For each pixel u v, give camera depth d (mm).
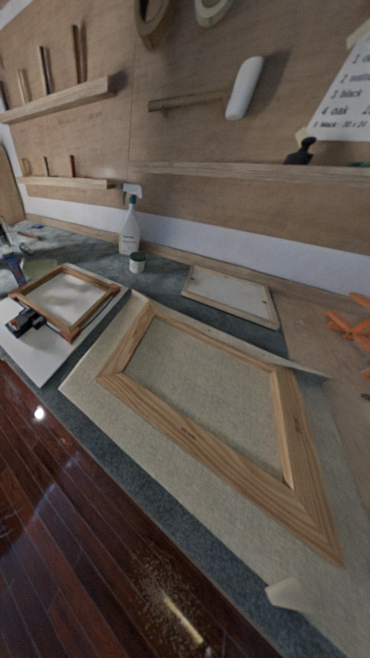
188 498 205
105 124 596
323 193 389
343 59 290
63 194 915
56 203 1011
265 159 417
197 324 400
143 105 502
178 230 672
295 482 201
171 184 581
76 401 294
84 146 690
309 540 168
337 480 213
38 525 700
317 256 466
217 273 605
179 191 579
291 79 333
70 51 530
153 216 702
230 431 259
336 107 319
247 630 527
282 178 364
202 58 386
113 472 225
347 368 339
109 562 632
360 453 235
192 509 198
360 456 232
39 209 1146
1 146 1017
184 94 438
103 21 447
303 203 418
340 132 332
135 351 373
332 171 318
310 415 273
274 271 549
